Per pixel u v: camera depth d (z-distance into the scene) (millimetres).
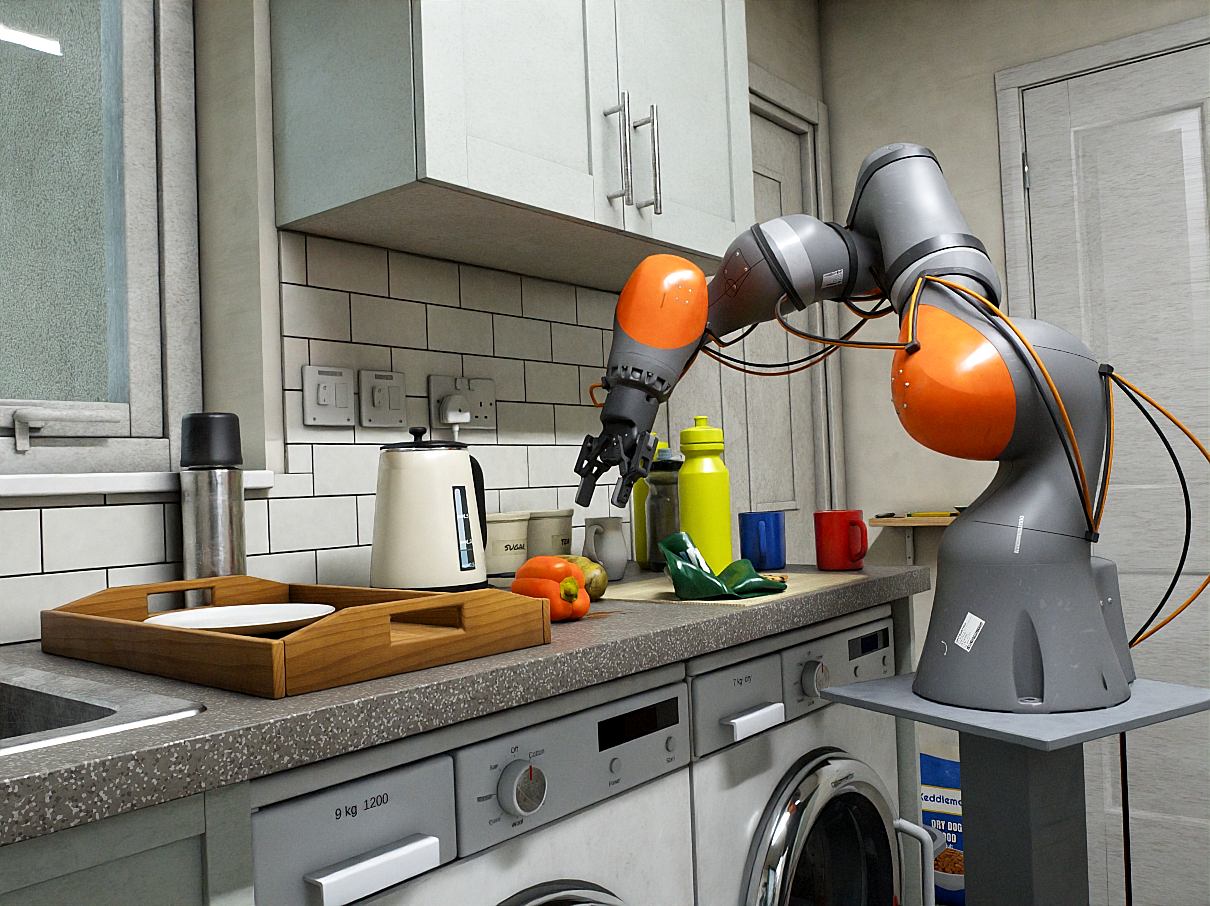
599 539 1645
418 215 1430
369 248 1580
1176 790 2316
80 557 1218
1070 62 2430
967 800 1222
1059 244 2466
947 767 2488
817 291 1476
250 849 745
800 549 2690
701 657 1261
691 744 1244
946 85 2634
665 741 1188
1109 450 1157
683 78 1731
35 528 1180
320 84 1391
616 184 1558
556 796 1038
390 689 813
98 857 659
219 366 1506
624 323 1439
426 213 1421
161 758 655
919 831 1574
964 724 1080
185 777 667
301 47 1418
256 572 1402
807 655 1464
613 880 1109
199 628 1016
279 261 1460
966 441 1168
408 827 889
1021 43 2515
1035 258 2502
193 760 672
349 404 1525
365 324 1567
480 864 958
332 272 1524
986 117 2571
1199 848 2283
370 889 822
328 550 1496
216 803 726
